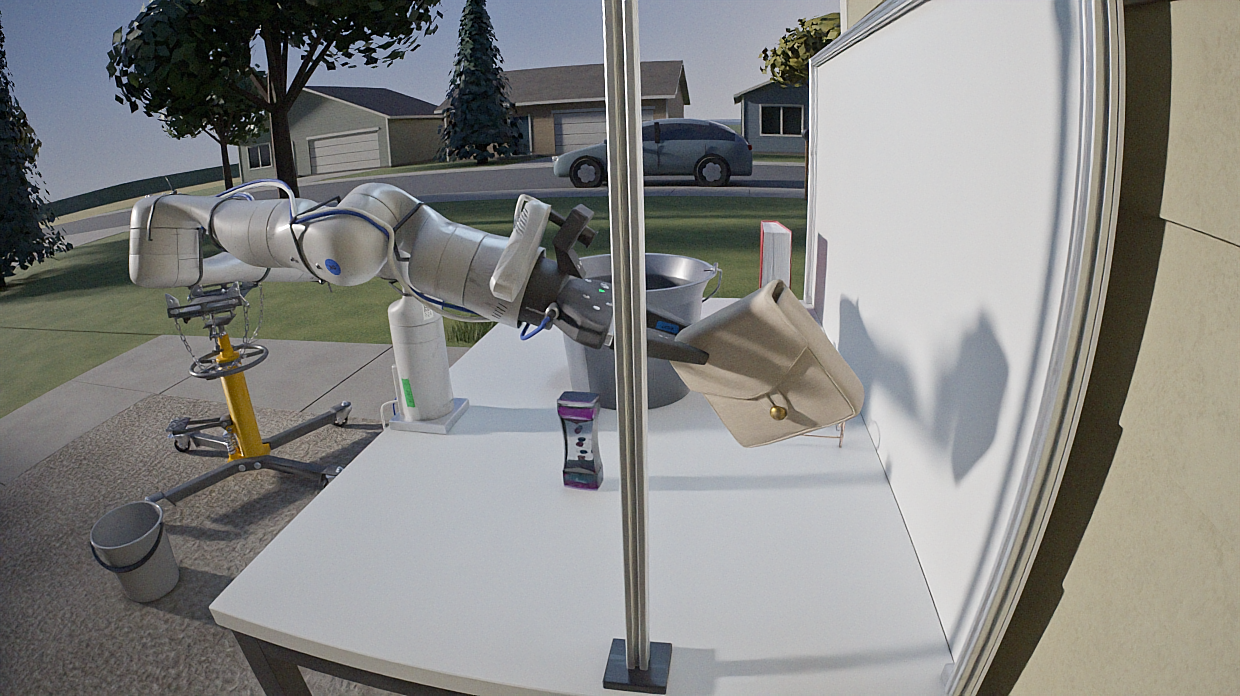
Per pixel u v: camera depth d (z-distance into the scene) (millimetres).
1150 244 324
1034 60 387
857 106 1050
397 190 536
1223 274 245
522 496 845
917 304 736
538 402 1137
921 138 696
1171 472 284
